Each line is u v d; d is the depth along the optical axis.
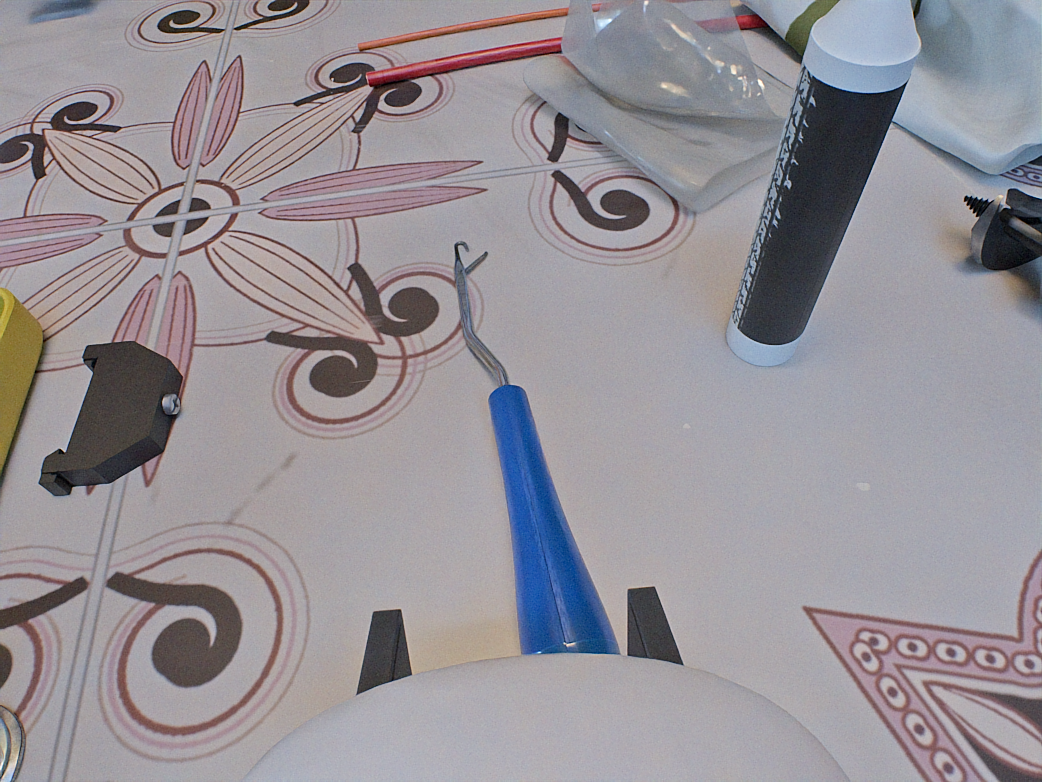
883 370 0.210
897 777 0.148
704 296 0.231
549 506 0.174
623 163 0.274
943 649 0.162
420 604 0.176
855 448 0.195
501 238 0.252
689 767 0.060
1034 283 0.227
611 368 0.216
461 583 0.179
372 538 0.187
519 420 0.192
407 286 0.241
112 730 0.162
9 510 0.198
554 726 0.063
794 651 0.164
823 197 0.159
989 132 0.257
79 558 0.188
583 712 0.065
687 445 0.199
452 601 0.176
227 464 0.203
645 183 0.266
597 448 0.200
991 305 0.222
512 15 0.340
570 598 0.154
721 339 0.220
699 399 0.207
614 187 0.265
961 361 0.210
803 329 0.203
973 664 0.160
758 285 0.190
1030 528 0.178
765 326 0.199
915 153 0.268
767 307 0.193
